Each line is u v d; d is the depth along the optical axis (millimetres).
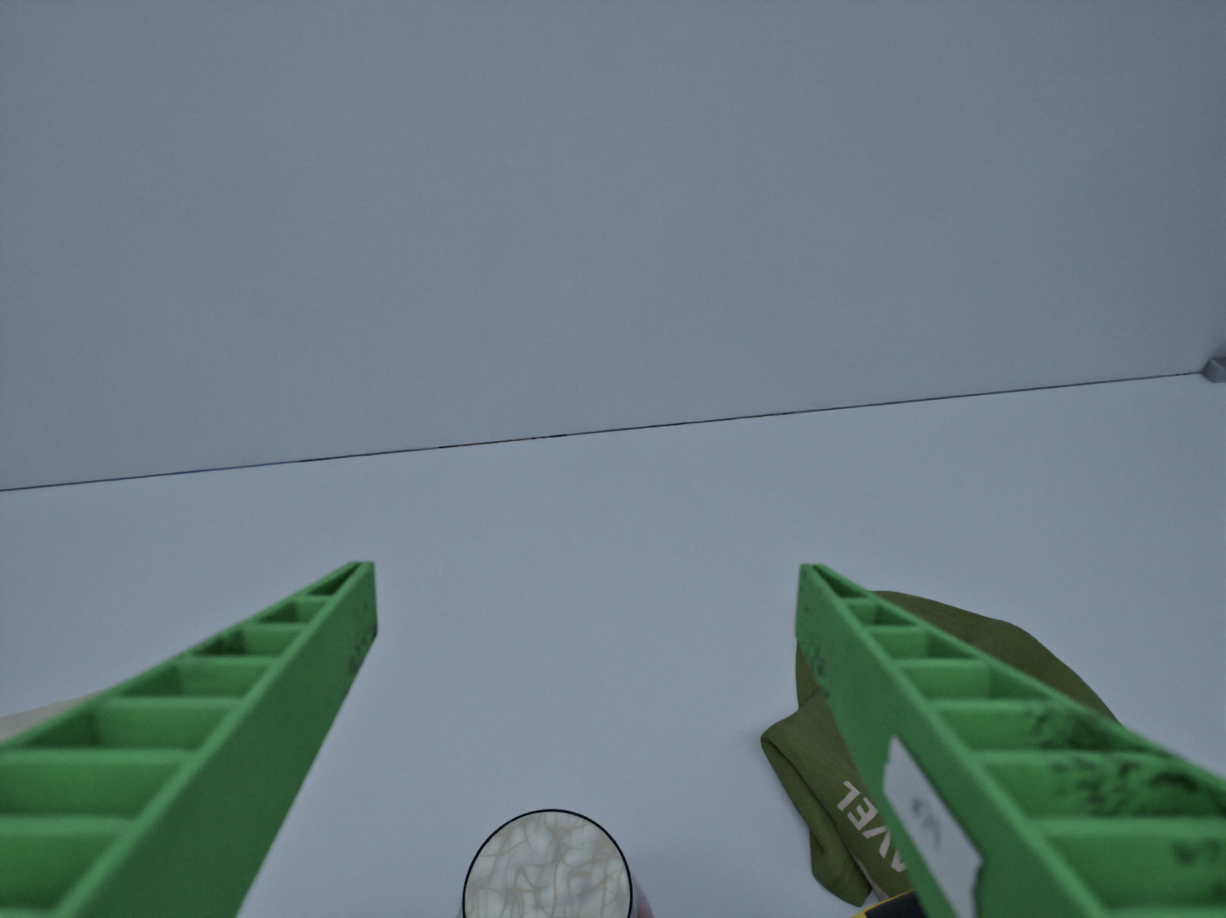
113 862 65
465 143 592
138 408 698
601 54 566
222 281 635
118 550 679
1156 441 765
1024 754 82
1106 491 717
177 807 74
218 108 555
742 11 561
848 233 682
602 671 587
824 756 489
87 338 650
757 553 668
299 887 481
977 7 580
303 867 490
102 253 608
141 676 97
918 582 644
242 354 678
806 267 698
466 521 698
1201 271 759
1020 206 689
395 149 588
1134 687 574
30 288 618
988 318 760
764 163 633
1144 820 72
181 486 735
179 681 102
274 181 591
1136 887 72
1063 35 602
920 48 593
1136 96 640
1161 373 836
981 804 76
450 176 606
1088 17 596
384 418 740
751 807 513
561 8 544
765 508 706
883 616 123
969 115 631
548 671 588
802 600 140
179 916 75
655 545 676
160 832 71
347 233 623
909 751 93
